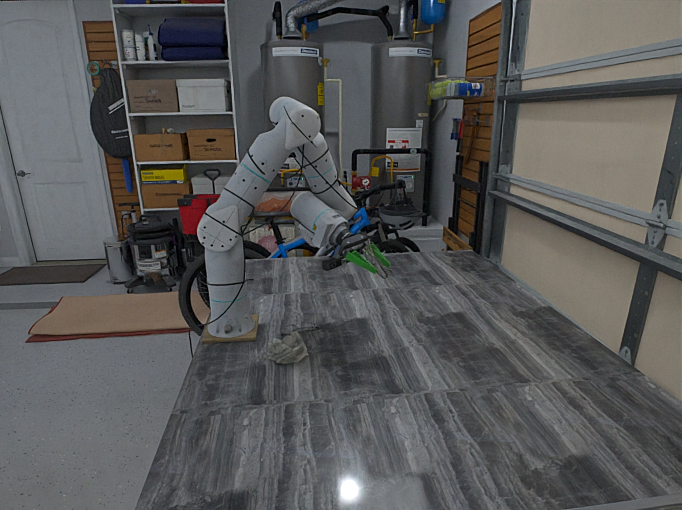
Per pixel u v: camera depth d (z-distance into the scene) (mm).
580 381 1168
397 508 793
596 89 1539
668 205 1309
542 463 892
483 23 2749
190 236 3834
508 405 1075
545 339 1392
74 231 4346
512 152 2330
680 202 1277
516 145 2304
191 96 3616
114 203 4166
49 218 4285
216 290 1364
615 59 1515
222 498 816
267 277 1955
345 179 4268
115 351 2709
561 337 1403
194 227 3624
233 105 3641
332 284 1867
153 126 3977
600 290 1659
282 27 3791
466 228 3188
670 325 1327
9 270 4156
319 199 1413
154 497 818
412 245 3537
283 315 1579
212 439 969
